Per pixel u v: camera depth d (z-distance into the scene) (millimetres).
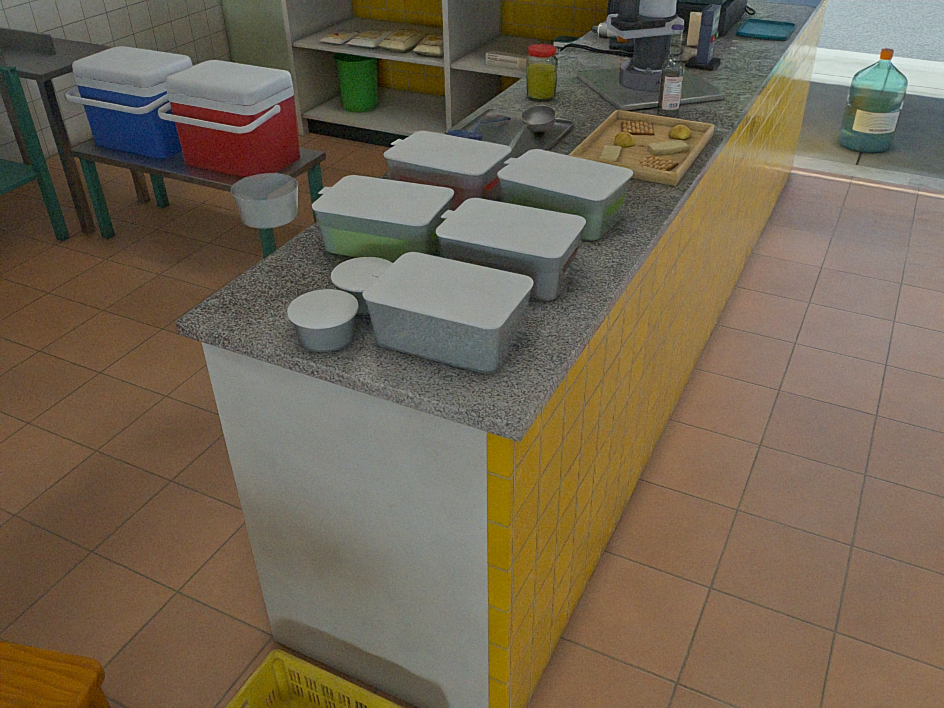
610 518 2207
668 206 1824
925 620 2050
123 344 3064
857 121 4328
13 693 1667
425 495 1469
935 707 1863
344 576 1731
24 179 3484
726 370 2884
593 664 1967
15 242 3723
